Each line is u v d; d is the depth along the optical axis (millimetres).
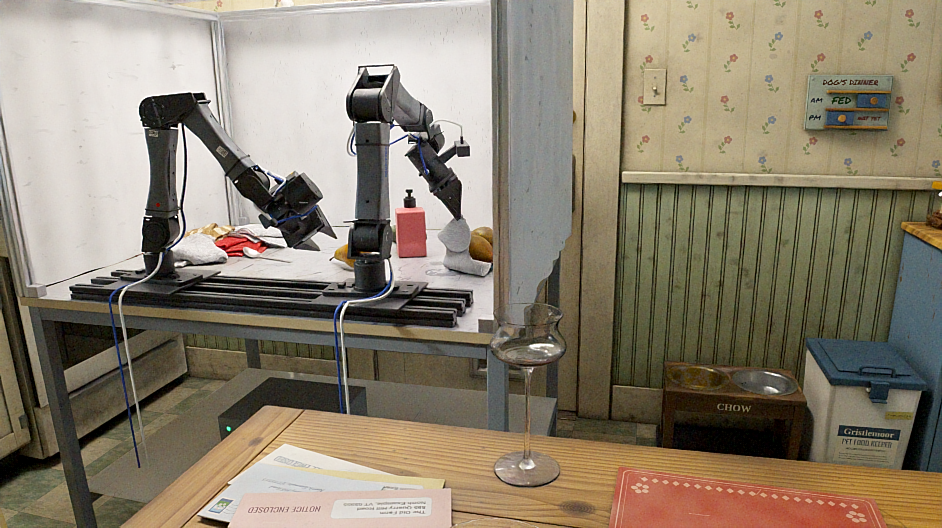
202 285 1449
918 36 1902
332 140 2180
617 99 2156
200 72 2105
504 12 1057
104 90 1722
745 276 2210
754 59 2037
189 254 1740
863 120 1990
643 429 2392
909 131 1976
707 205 2182
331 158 2197
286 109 2188
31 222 1536
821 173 2073
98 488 1667
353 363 2678
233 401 2161
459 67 2003
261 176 1417
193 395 2731
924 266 1879
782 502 715
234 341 2814
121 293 1354
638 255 2284
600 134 2199
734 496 729
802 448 2137
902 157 2000
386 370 2671
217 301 1363
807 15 1966
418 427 914
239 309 1354
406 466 817
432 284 1533
